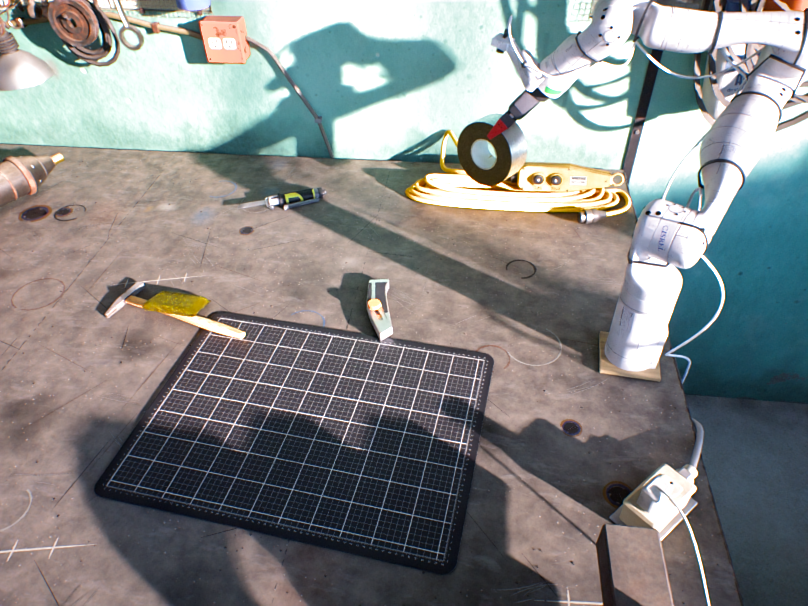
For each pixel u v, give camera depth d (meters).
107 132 1.892
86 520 0.982
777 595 1.802
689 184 1.773
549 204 1.573
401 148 1.806
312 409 1.129
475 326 1.284
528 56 1.226
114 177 1.767
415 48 1.611
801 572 1.850
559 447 1.060
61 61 1.757
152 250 1.506
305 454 1.057
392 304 1.340
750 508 2.002
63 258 1.490
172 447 1.075
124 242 1.532
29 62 1.640
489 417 1.110
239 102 1.772
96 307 1.356
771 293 1.992
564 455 1.048
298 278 1.413
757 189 1.759
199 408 1.137
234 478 1.026
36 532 0.969
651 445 1.059
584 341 1.245
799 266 1.912
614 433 1.079
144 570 0.920
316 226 1.565
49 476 1.043
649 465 1.030
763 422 2.248
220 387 1.173
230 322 1.305
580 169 1.536
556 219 1.563
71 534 0.965
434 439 1.074
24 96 1.846
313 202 1.648
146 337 1.283
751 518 1.977
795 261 1.902
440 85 1.668
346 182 1.719
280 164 1.802
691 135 1.677
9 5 1.538
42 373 1.216
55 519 0.985
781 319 2.057
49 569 0.925
